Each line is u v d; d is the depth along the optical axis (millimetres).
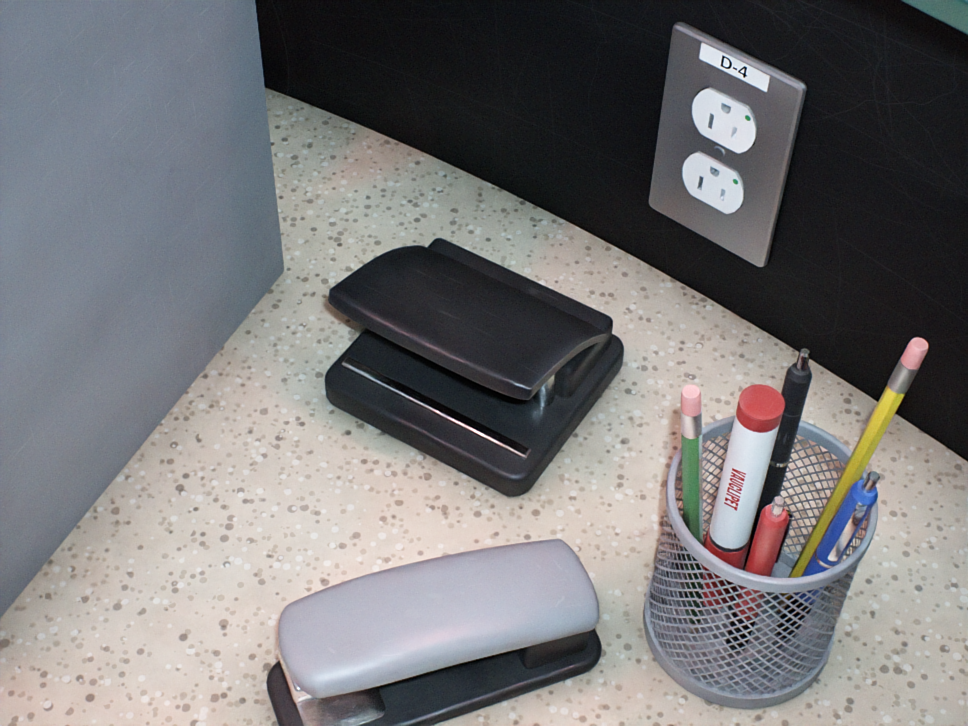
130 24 605
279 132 887
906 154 666
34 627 675
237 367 773
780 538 566
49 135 583
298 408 757
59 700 653
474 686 653
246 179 740
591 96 774
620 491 729
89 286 646
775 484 641
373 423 746
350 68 865
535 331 709
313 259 822
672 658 658
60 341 641
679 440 750
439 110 849
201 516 715
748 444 594
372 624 613
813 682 667
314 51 871
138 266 677
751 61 690
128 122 629
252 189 749
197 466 733
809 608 604
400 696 649
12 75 550
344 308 706
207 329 759
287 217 842
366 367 750
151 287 694
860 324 746
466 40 801
